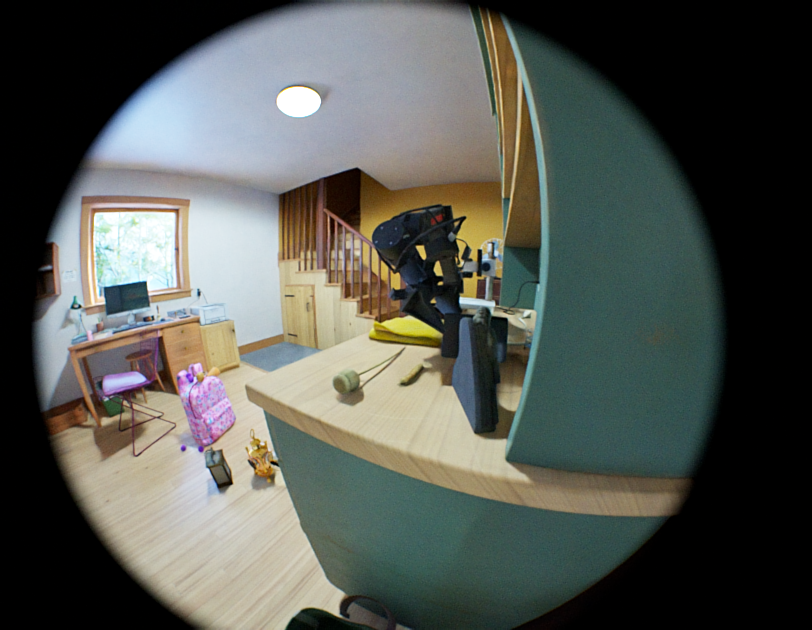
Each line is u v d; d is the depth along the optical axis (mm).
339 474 233
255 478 1007
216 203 2191
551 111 75
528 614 152
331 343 3118
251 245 2809
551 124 78
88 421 976
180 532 572
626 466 94
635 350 87
